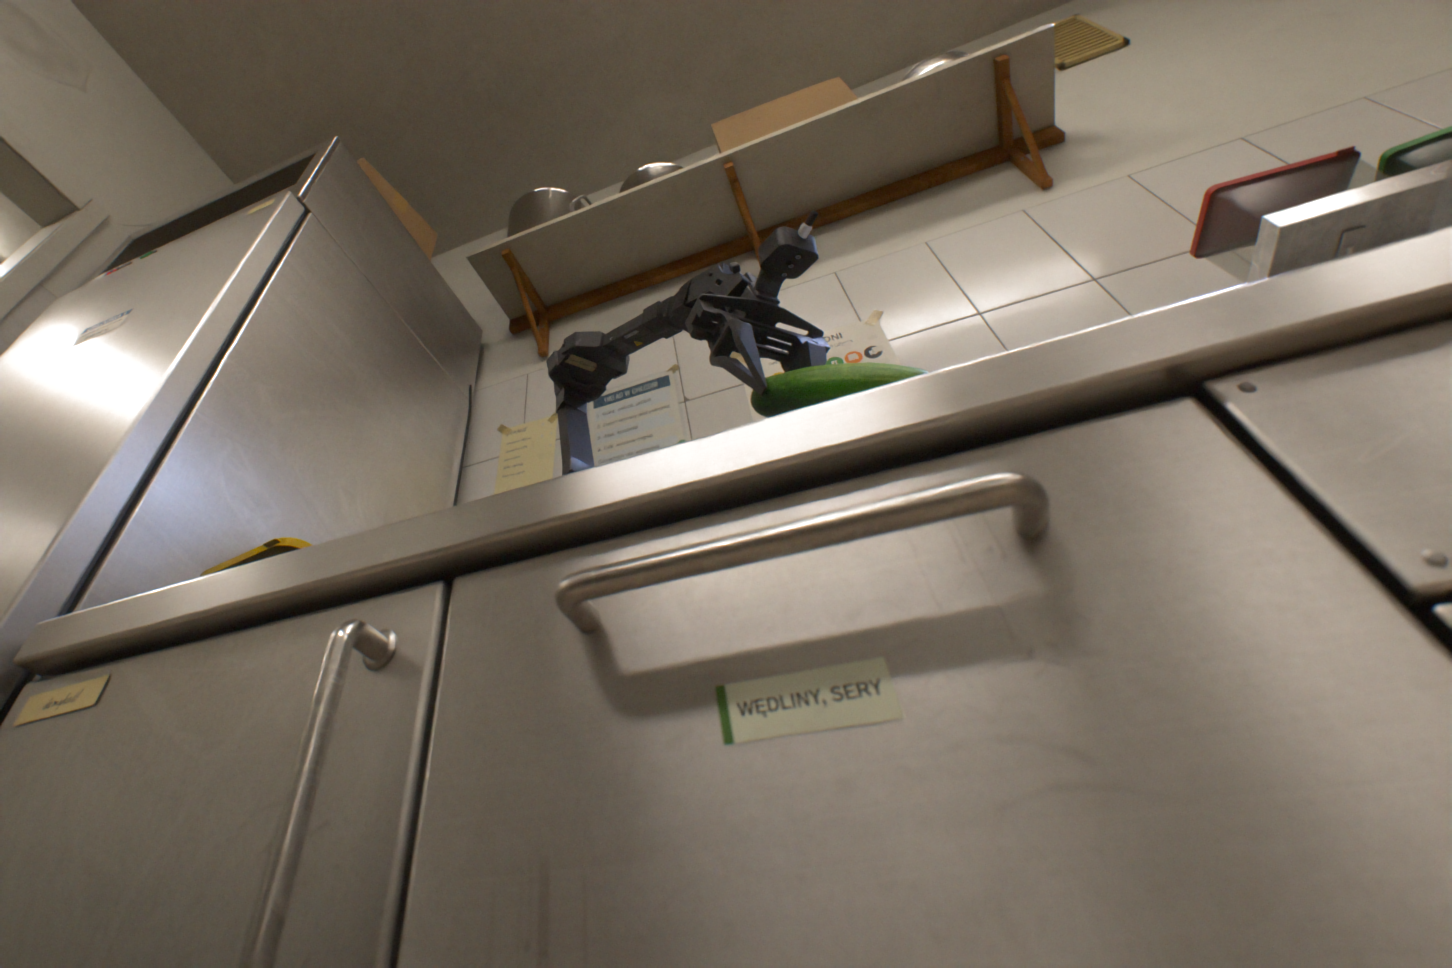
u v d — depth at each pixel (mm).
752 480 433
